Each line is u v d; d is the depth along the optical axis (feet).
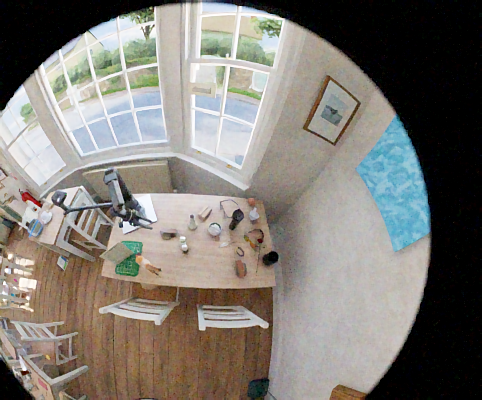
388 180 0.676
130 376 3.153
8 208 3.627
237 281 2.631
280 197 3.749
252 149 2.593
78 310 4.045
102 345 3.586
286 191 3.466
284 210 4.344
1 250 3.708
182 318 4.369
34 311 3.409
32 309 3.409
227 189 4.169
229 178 3.615
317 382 1.287
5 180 1.756
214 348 3.916
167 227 3.074
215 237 3.011
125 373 3.185
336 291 1.964
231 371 3.483
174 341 3.989
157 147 4.003
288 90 1.138
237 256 2.847
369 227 1.282
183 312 4.462
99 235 5.546
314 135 1.733
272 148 2.322
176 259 2.784
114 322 4.084
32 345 2.368
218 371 3.495
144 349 3.761
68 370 2.542
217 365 3.611
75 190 3.594
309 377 1.620
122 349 3.650
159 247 2.875
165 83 1.995
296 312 3.215
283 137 2.019
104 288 4.604
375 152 0.781
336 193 2.120
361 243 1.474
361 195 1.419
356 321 1.185
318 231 2.811
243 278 2.657
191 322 4.319
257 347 3.881
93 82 1.493
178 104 2.513
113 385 2.793
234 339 4.059
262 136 2.169
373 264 1.134
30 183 2.715
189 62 1.440
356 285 1.457
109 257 2.266
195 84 1.868
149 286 3.163
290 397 1.718
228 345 3.962
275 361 3.270
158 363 3.559
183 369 3.531
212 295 3.390
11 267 2.866
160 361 3.603
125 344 3.760
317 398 0.926
